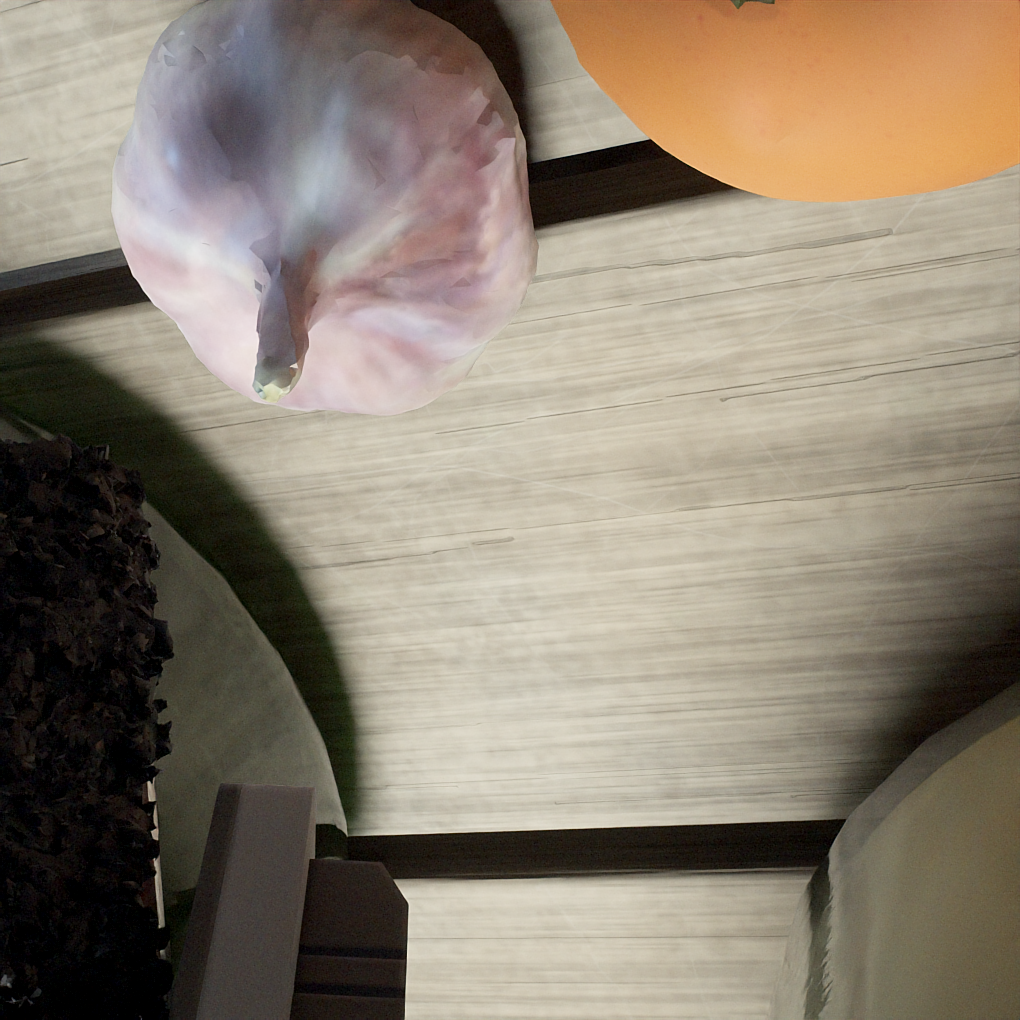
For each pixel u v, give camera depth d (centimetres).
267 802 13.2
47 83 27.6
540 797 31.2
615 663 29.3
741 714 28.9
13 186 28.7
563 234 26.0
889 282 24.6
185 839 34.8
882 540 26.5
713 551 27.6
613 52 20.1
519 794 31.3
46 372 30.4
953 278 24.3
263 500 30.1
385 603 30.3
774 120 19.5
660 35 19.5
